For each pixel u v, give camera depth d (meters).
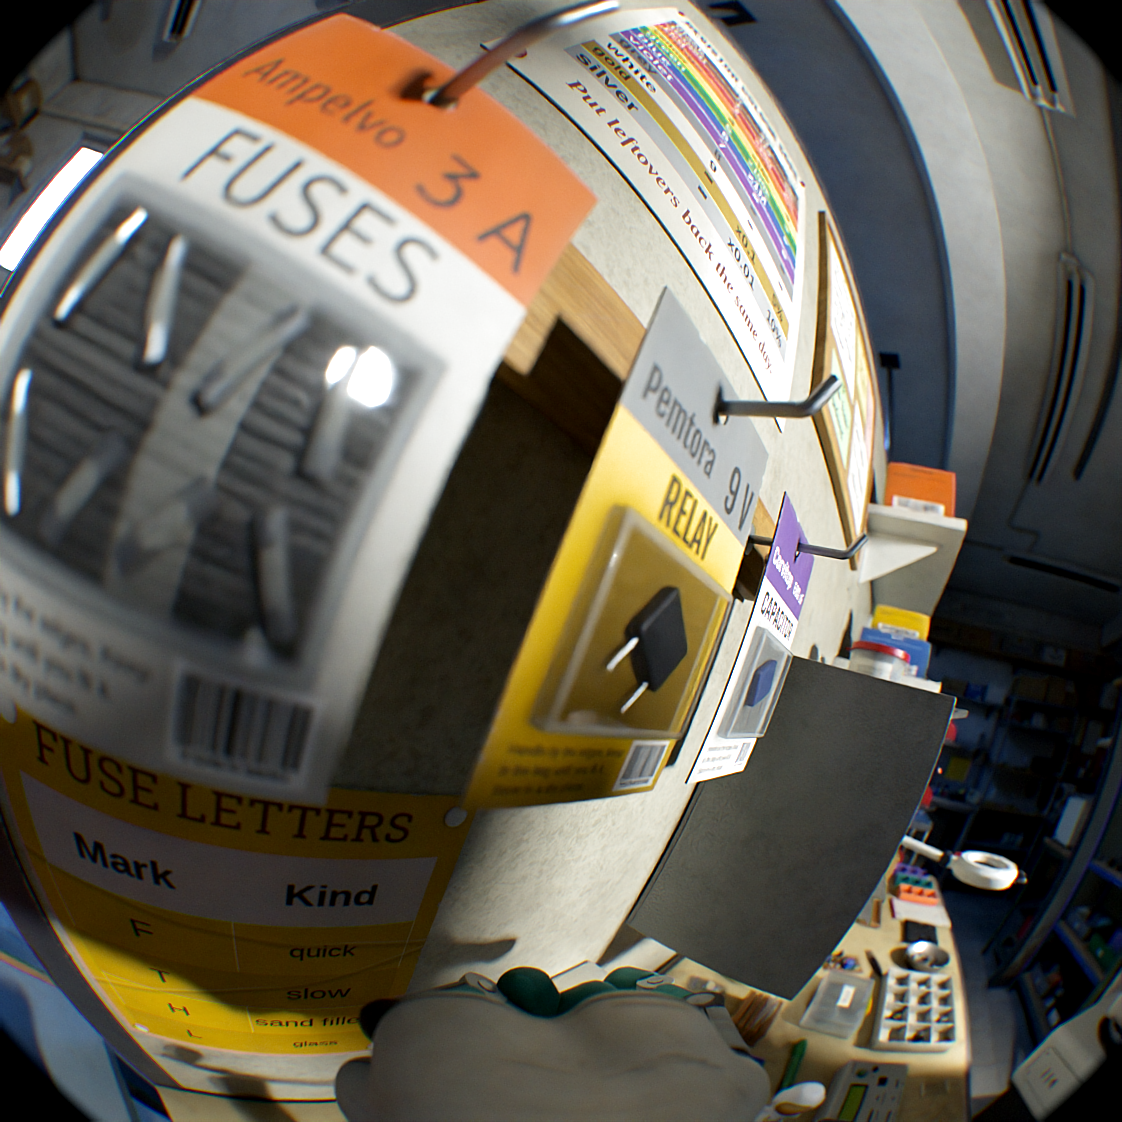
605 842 0.209
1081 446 0.870
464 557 0.121
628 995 0.057
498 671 0.136
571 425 0.129
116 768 0.050
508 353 0.104
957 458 1.467
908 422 1.762
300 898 0.088
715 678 0.263
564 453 0.141
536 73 0.087
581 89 0.103
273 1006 0.068
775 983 0.172
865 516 0.646
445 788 0.128
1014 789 1.952
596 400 0.129
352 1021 0.096
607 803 0.200
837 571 0.536
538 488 0.136
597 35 0.094
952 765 2.602
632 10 0.097
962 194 0.414
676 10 0.124
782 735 0.260
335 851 0.098
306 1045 0.072
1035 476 1.295
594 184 0.125
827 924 0.178
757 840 0.239
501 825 0.149
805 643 0.450
